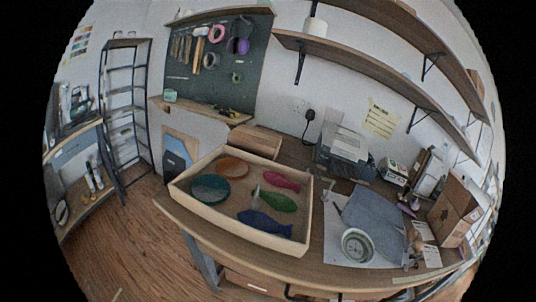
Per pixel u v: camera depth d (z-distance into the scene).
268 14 0.550
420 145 0.577
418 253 0.202
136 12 0.519
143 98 1.083
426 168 0.477
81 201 0.352
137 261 0.556
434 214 0.323
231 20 0.603
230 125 0.707
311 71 0.652
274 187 0.382
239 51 0.601
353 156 0.484
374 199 0.420
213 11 0.521
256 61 0.676
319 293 0.247
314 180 0.464
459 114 0.352
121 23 0.429
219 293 0.661
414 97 0.416
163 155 1.156
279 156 0.549
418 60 0.407
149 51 0.790
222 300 0.622
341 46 0.373
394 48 0.449
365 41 0.499
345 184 0.483
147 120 1.105
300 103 0.703
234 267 0.286
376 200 0.416
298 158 0.572
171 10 0.637
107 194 0.648
